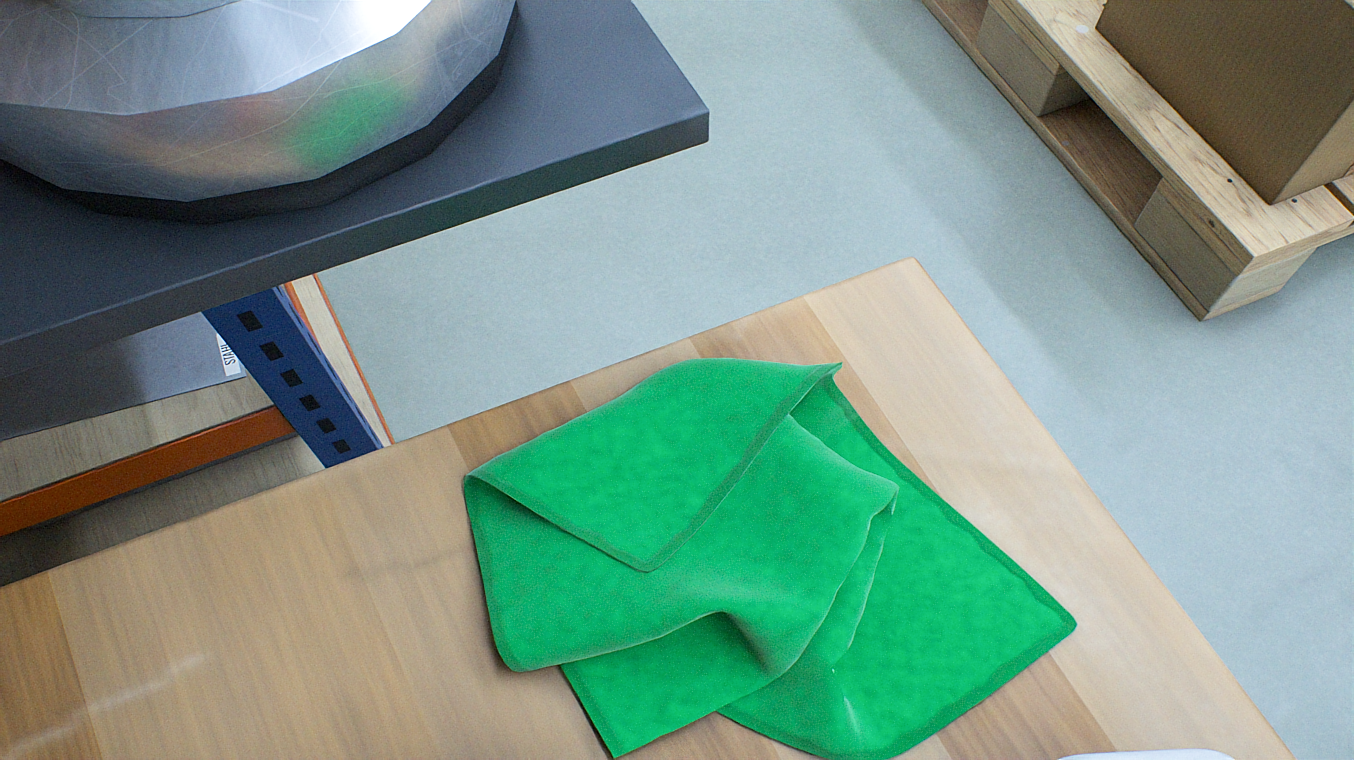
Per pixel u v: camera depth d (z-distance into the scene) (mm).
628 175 1428
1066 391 1284
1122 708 344
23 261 303
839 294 412
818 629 343
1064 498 376
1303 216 1217
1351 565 1188
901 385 395
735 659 346
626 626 334
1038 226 1387
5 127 274
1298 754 1103
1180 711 344
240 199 300
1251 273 1239
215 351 775
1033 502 375
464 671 351
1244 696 346
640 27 339
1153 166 1400
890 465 380
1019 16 1375
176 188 287
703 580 342
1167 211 1288
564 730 343
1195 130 1271
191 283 300
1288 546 1198
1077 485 378
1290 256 1240
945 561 365
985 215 1395
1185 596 1175
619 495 364
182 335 781
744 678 343
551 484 365
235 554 369
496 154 318
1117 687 347
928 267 1361
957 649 352
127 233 306
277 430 783
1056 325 1323
